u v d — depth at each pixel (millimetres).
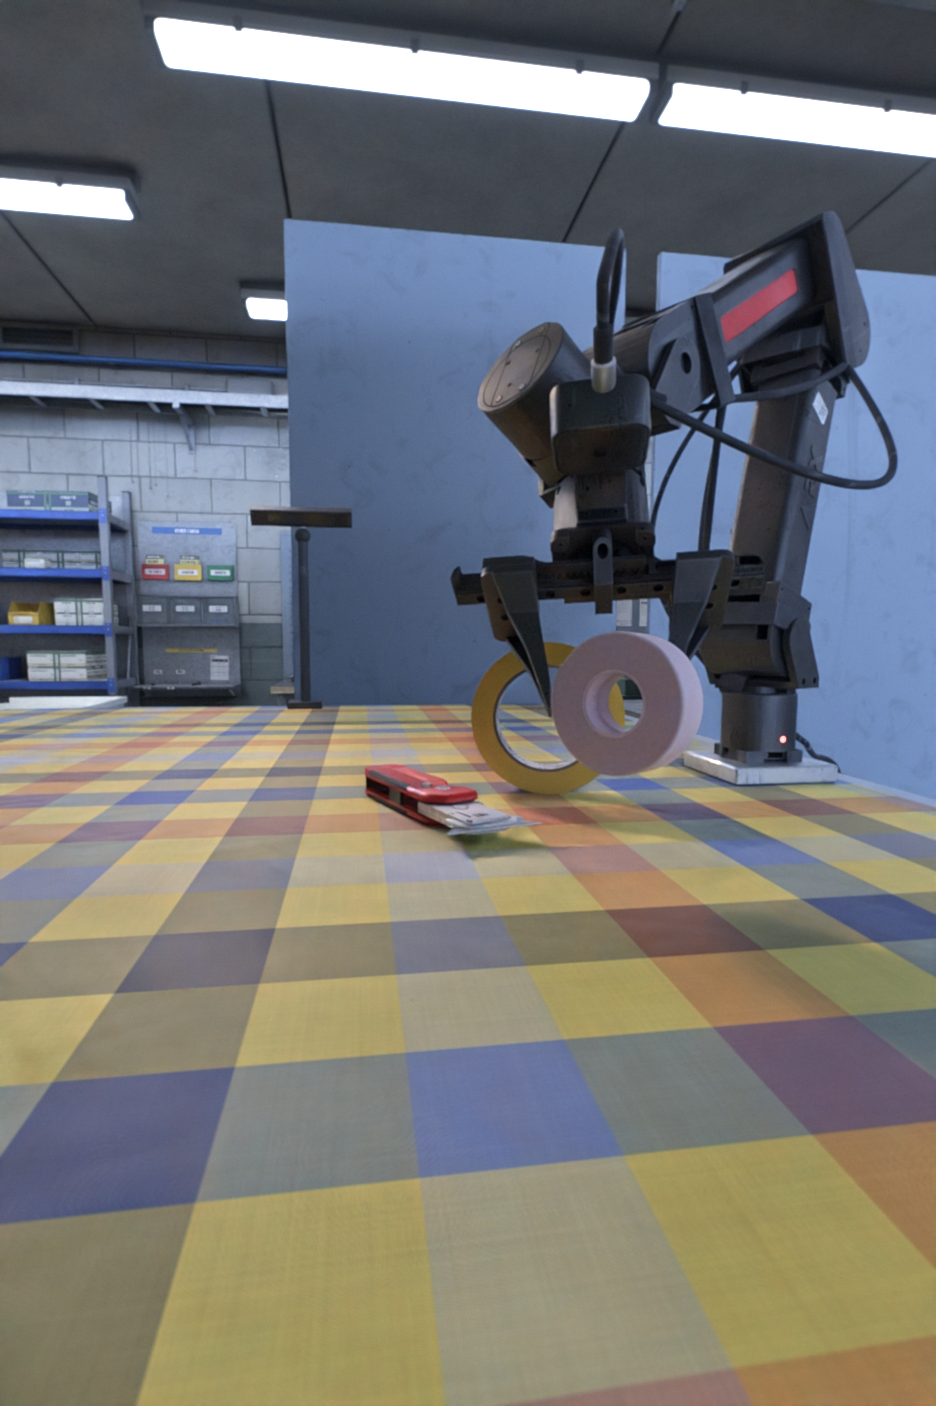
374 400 1482
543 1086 180
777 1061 191
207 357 4036
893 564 1696
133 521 4071
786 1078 183
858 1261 129
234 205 2837
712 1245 132
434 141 2471
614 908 300
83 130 2423
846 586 1684
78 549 4034
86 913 293
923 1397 106
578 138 2454
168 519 4097
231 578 4151
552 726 956
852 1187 147
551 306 1514
